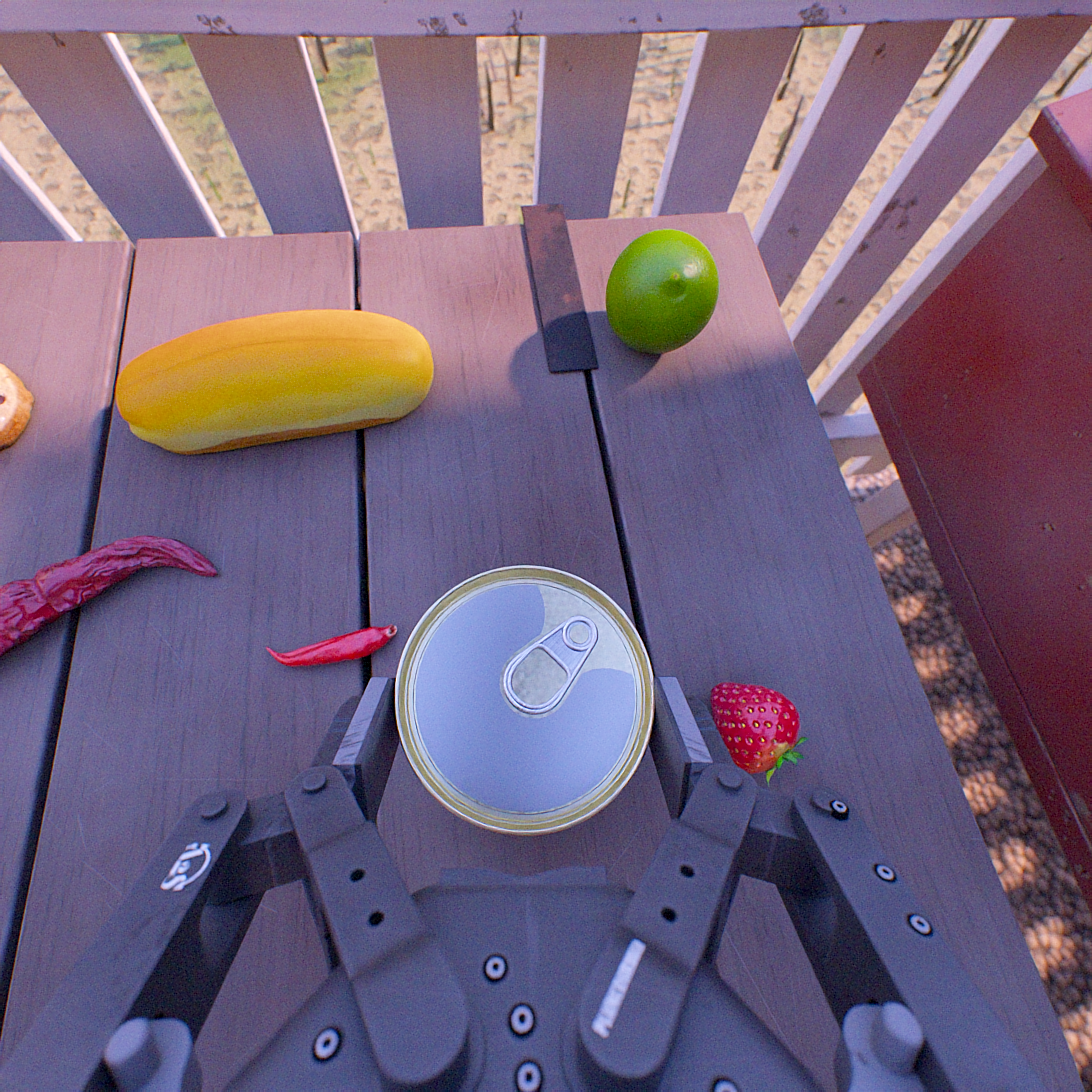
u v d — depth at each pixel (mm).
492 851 221
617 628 167
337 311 271
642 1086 68
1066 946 842
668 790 141
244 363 250
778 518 283
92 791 221
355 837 100
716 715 230
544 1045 76
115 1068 75
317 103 360
